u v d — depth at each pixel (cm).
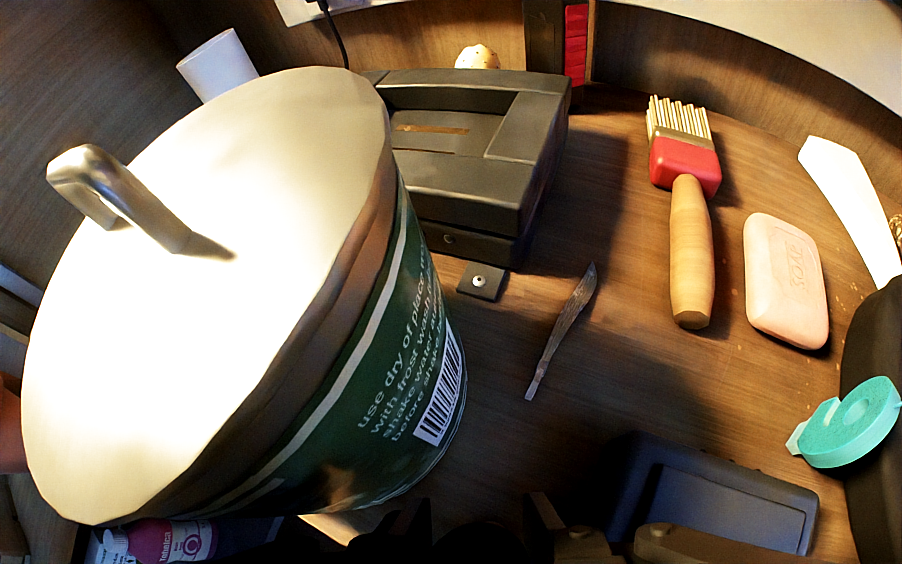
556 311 19.4
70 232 39.7
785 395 14.2
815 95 17.3
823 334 12.6
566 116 22.1
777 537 8.2
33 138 26.9
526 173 16.3
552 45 21.5
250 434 5.0
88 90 32.2
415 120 24.5
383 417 8.8
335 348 5.9
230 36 29.1
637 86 29.8
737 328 16.5
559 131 20.0
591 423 16.6
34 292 32.4
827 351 14.1
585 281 19.5
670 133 20.3
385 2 28.2
